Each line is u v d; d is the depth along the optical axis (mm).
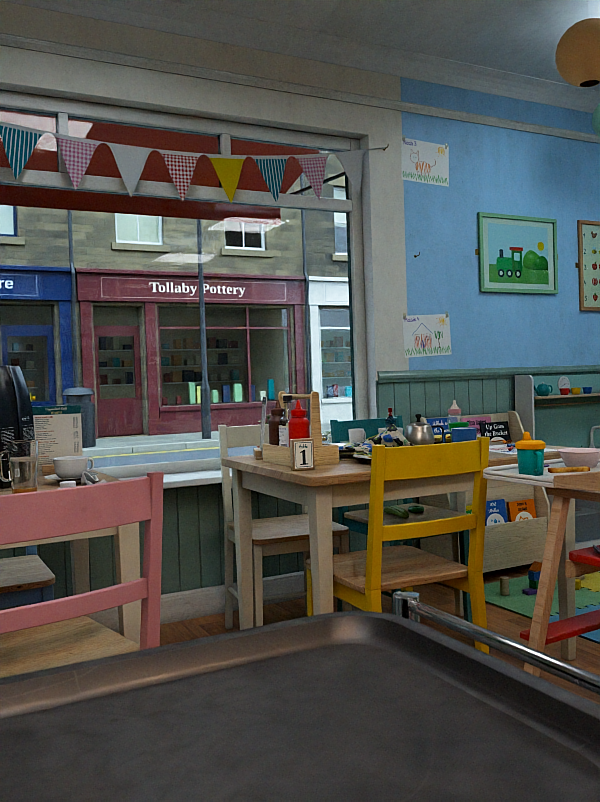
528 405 3976
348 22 3331
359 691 486
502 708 453
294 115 3459
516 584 3551
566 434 4235
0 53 2874
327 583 2159
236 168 3320
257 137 3454
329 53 3526
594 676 497
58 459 2110
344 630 583
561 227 4248
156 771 394
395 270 3725
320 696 480
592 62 2978
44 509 1361
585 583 3529
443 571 2163
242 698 481
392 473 1969
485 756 398
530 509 3847
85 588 2418
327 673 517
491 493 3757
